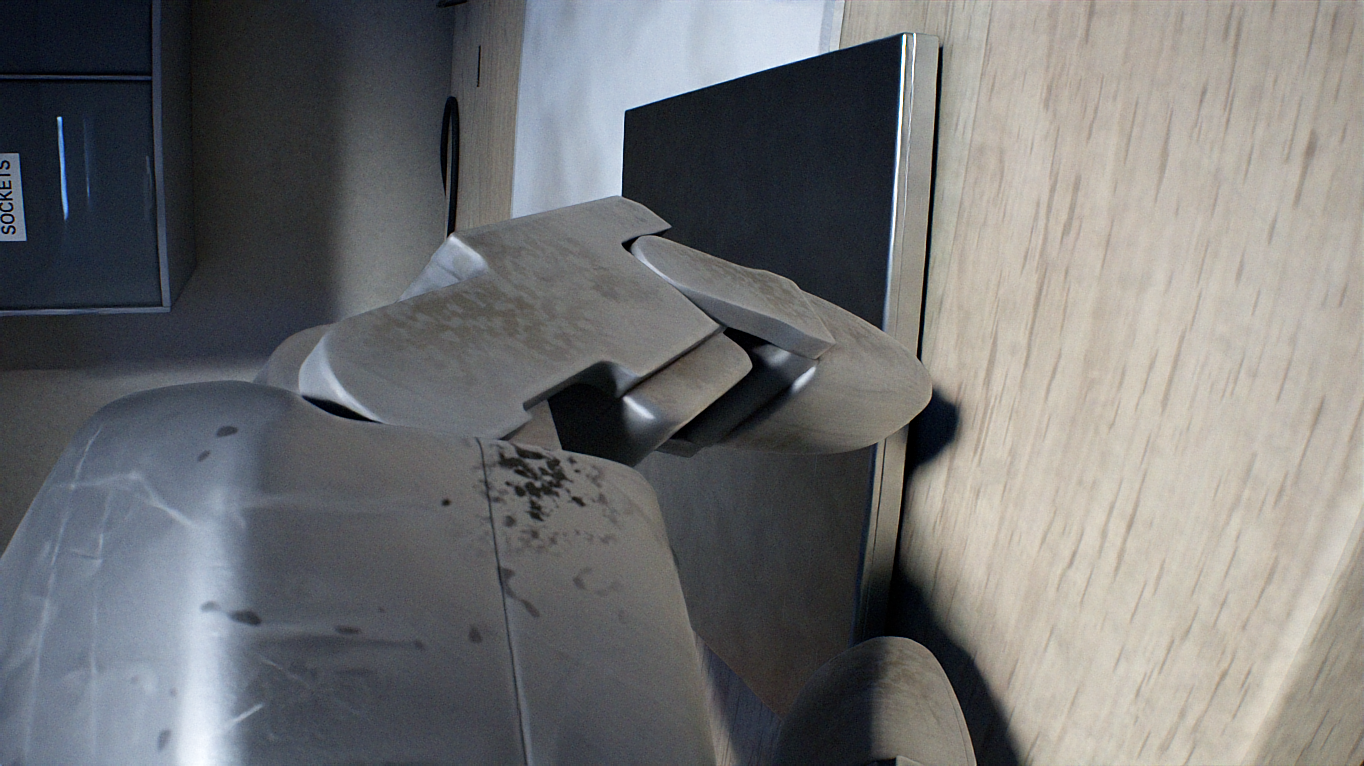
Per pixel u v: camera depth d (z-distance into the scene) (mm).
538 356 76
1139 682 128
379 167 717
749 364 102
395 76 695
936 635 174
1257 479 111
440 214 746
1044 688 146
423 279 87
